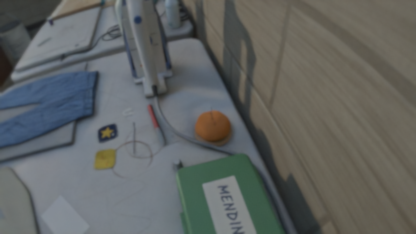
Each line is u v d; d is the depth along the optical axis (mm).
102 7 1060
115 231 351
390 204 168
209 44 732
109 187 407
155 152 455
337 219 255
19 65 729
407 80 135
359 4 158
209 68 628
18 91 611
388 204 170
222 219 301
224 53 594
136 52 542
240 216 302
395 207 163
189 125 496
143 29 433
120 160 446
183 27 813
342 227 246
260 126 467
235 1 424
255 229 288
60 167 440
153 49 549
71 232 347
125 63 678
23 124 512
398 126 150
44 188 407
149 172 425
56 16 1023
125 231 351
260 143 489
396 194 160
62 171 433
